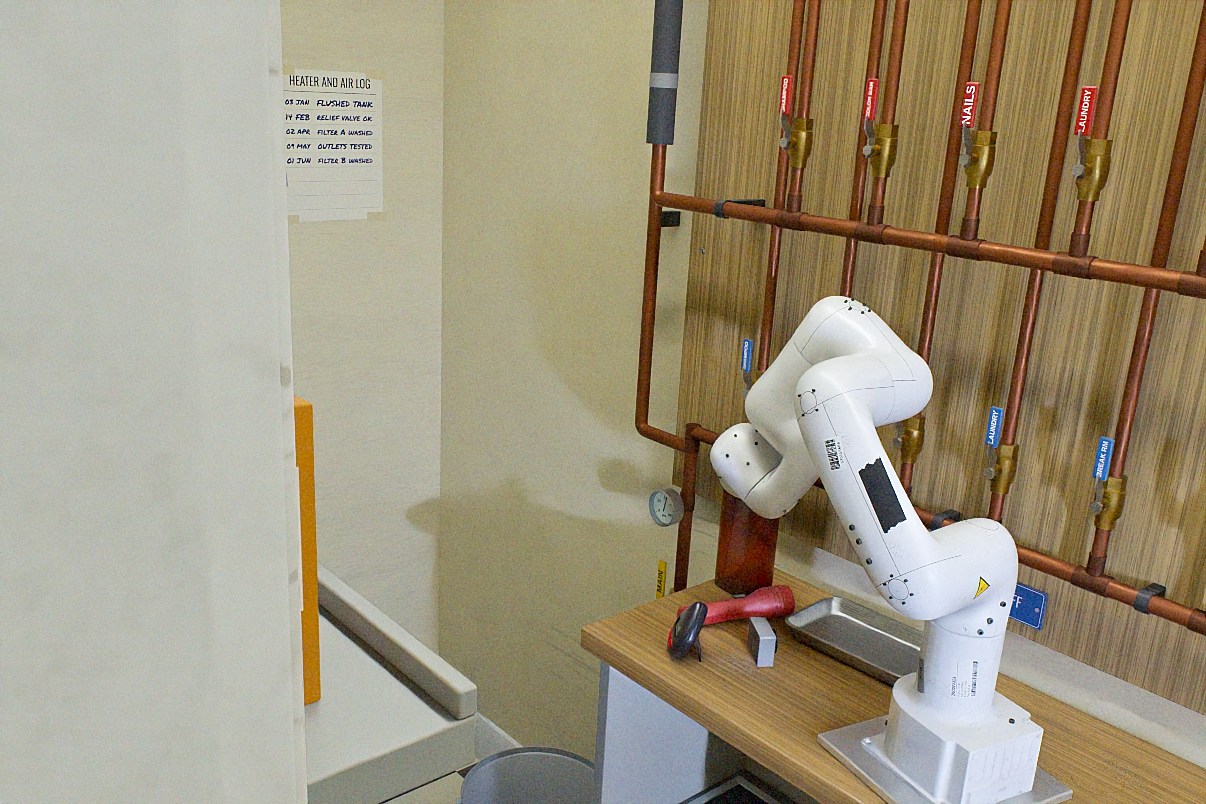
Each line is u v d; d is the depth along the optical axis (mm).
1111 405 1213
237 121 88
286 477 99
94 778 88
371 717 374
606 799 1538
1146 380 1179
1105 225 1187
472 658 2433
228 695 101
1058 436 1266
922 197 1355
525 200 2017
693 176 1677
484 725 2416
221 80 86
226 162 88
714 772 1701
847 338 1140
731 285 1627
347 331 2169
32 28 71
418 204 2201
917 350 1395
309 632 372
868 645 1419
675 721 1598
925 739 1093
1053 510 1286
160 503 86
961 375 1352
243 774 105
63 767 86
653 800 1613
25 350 76
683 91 1665
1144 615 1221
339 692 388
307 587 366
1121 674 1252
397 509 2364
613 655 1389
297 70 1962
